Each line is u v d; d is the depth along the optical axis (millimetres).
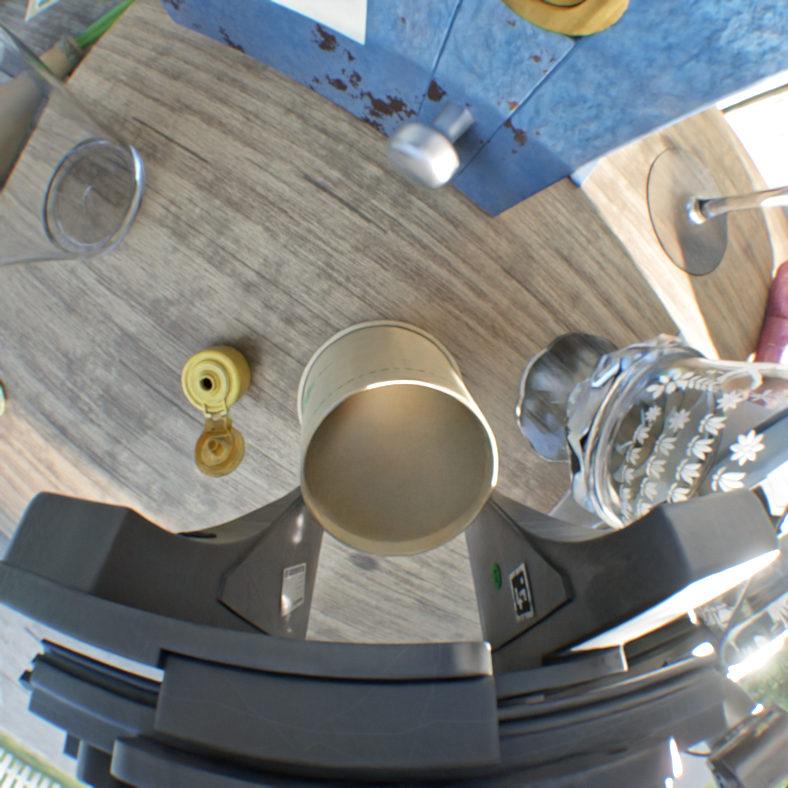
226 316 157
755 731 129
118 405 160
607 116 60
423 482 109
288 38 97
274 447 172
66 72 185
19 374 150
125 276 147
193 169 140
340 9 71
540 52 55
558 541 62
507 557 86
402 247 157
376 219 153
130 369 157
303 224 151
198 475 172
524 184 111
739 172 158
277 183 146
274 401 167
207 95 131
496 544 96
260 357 162
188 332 156
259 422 169
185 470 171
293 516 99
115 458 166
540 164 94
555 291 167
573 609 53
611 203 159
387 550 107
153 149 134
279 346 162
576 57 50
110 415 161
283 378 165
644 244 165
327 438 103
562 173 91
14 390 151
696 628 231
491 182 125
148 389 160
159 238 145
